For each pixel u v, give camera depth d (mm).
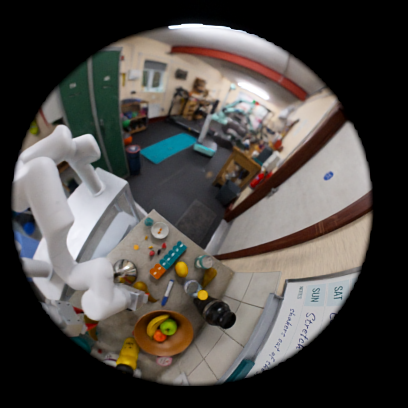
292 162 701
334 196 265
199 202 1846
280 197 786
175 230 580
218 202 1974
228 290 464
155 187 1746
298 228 431
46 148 98
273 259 374
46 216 90
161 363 162
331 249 153
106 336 195
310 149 525
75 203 467
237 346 162
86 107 471
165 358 184
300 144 644
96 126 696
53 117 280
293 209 551
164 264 453
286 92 1269
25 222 486
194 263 501
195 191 1943
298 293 168
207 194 1991
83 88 317
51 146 106
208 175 2265
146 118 2251
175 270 477
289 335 90
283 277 266
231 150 3308
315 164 482
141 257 461
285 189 769
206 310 273
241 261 584
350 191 174
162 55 1135
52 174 103
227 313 226
